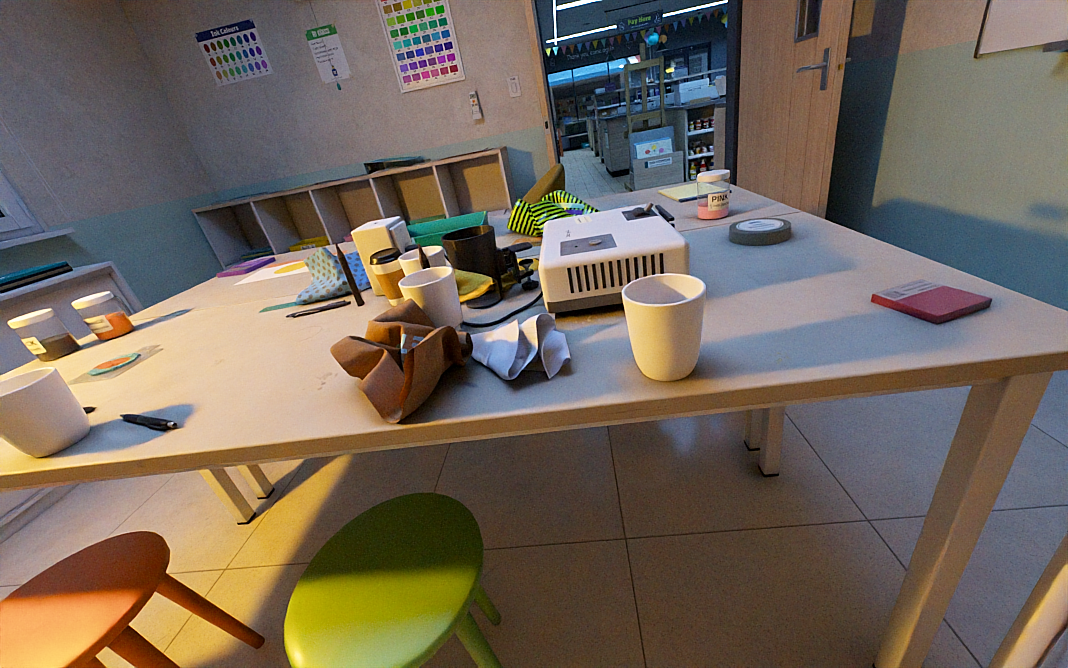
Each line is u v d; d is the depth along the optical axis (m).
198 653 1.025
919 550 0.609
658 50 9.564
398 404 0.488
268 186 3.075
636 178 4.734
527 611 0.973
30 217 2.044
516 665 0.879
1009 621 0.796
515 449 1.471
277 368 0.672
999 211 1.565
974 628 0.796
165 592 0.826
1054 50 1.267
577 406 0.444
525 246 0.745
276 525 1.355
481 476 1.384
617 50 12.833
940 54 1.712
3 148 1.963
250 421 0.539
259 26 2.620
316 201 2.783
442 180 2.751
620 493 1.223
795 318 0.522
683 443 1.353
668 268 0.589
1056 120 1.345
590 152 11.907
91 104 2.360
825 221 0.826
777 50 2.149
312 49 2.663
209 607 0.900
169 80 2.783
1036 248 1.457
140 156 2.592
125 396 0.682
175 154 2.828
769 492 1.137
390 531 0.699
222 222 3.048
